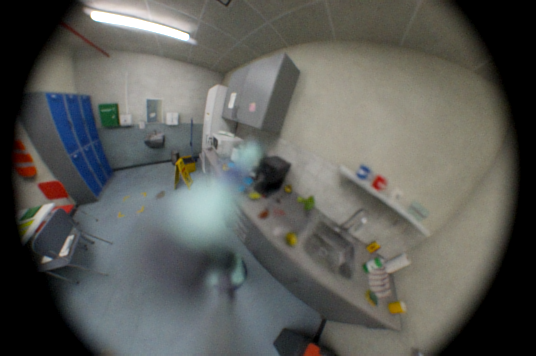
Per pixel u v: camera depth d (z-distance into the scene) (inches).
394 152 13.69
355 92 17.79
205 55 36.60
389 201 11.72
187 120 73.68
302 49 22.85
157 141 52.46
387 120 13.47
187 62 41.04
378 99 13.56
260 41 25.41
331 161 28.68
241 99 36.45
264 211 26.26
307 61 24.02
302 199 33.78
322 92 25.12
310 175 34.62
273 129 36.17
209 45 26.99
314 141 31.69
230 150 50.12
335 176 28.10
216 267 2.41
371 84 13.33
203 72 56.48
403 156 11.70
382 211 16.72
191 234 2.89
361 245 19.47
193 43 22.37
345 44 12.19
